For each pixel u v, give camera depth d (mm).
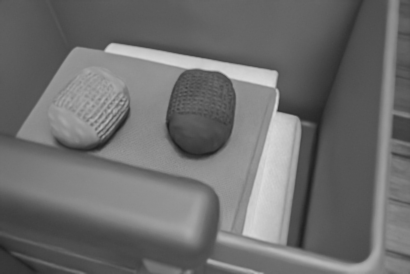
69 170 149
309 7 447
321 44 485
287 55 513
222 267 240
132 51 551
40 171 149
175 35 535
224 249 217
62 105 403
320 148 523
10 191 147
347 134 345
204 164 422
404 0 475
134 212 141
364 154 265
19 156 152
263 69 529
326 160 442
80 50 516
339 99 442
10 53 494
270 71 526
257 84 480
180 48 553
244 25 491
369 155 251
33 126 455
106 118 409
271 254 209
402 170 639
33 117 462
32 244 333
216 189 407
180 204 142
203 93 405
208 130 394
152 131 446
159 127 448
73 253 314
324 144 490
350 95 373
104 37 575
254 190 424
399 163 645
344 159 334
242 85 478
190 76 418
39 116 462
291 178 533
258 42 508
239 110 458
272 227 496
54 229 151
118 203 143
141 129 448
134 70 494
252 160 427
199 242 138
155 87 479
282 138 555
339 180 337
